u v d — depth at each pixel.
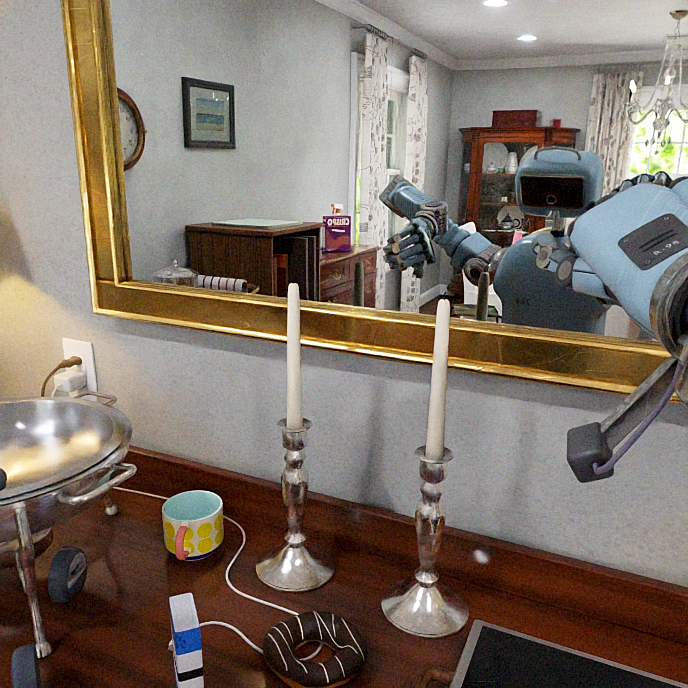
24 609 0.786
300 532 0.853
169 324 0.958
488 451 0.831
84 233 0.986
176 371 1.028
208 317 0.934
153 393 1.063
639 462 0.752
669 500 0.749
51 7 0.944
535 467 0.809
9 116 1.038
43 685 0.673
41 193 1.052
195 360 1.005
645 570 0.783
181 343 1.008
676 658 0.725
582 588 0.781
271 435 0.979
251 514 0.985
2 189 1.089
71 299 1.088
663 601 0.742
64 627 0.757
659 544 0.768
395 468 0.899
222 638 0.744
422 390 0.849
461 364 0.776
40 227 1.074
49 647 0.713
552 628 0.769
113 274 0.992
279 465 0.988
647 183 0.397
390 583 0.846
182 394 1.036
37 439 0.914
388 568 0.877
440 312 0.682
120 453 0.794
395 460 0.896
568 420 0.775
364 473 0.924
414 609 0.771
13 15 0.979
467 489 0.859
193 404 1.031
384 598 0.807
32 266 1.107
